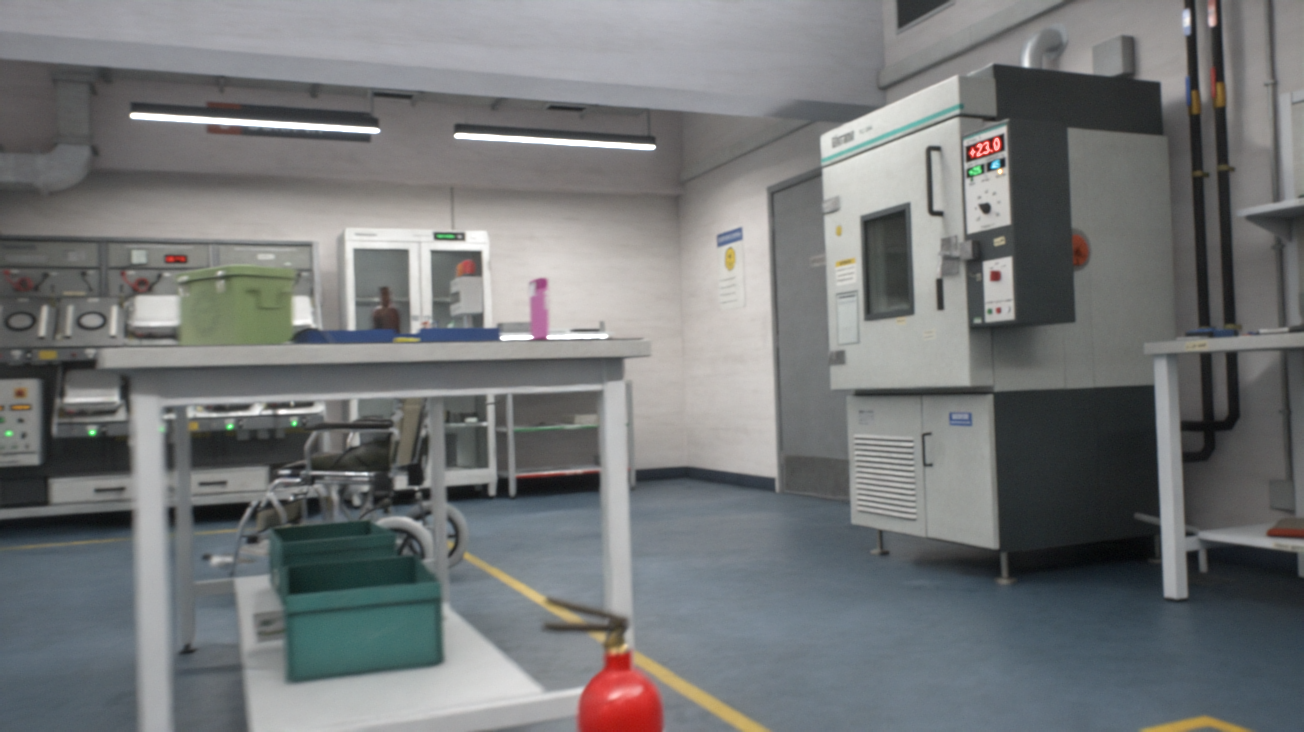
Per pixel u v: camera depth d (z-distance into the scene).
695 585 3.957
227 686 2.779
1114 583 3.719
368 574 2.415
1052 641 2.944
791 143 6.946
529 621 3.437
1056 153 3.567
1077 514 3.881
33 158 6.387
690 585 3.960
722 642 3.066
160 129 7.033
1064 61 4.717
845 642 3.015
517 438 8.074
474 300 2.856
